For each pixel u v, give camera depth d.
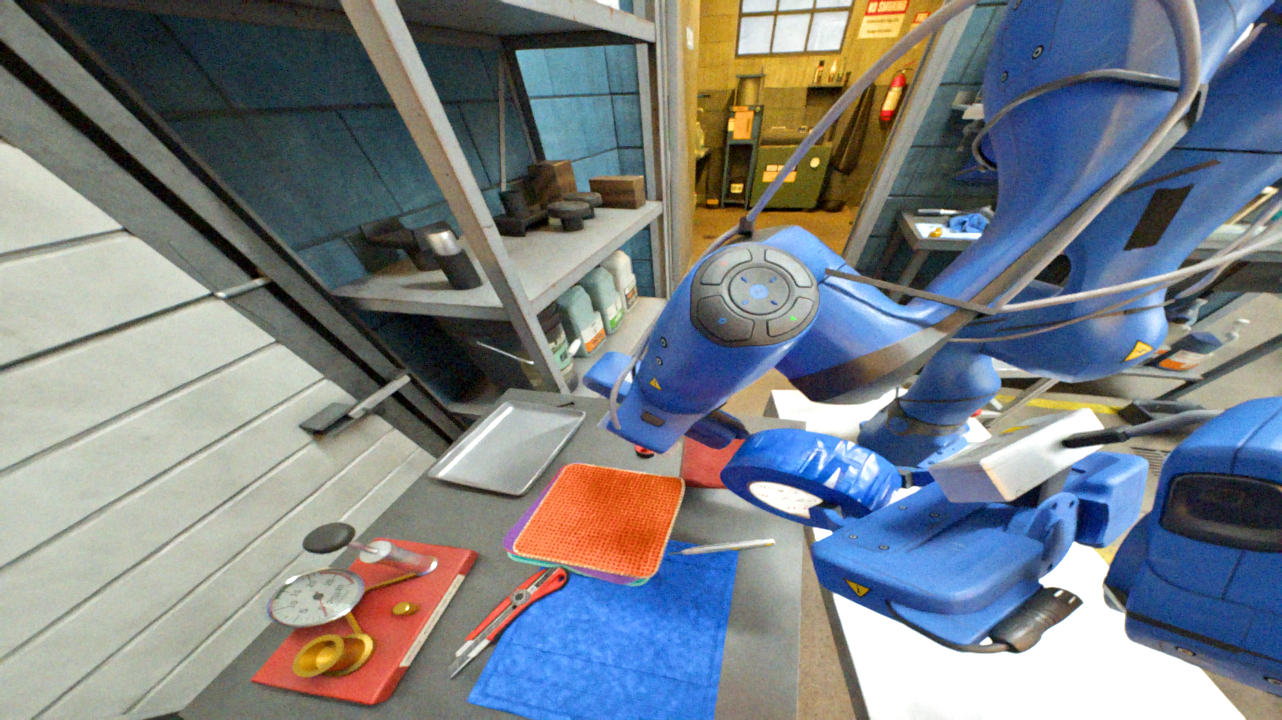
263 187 0.598
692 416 0.307
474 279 0.698
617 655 0.376
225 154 0.551
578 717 0.339
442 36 0.811
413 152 0.817
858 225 1.829
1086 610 0.489
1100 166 0.182
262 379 0.614
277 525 0.687
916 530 0.183
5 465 0.412
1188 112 0.169
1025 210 0.204
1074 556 0.544
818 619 1.147
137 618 0.539
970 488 0.150
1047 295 0.398
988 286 0.216
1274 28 0.226
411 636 0.371
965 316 0.226
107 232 0.441
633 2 1.301
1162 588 0.118
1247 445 0.095
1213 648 0.112
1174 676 0.433
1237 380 1.989
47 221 0.402
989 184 1.569
